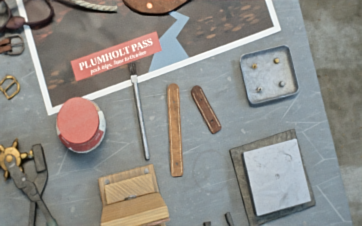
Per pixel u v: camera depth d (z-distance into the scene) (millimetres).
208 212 866
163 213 563
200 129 885
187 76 897
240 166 877
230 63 908
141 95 884
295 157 863
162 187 865
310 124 906
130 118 876
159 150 873
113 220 557
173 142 874
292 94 911
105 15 897
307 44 927
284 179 856
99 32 891
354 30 1965
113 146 867
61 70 875
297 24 931
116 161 863
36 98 865
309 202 880
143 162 868
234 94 900
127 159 866
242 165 878
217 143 885
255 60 911
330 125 1901
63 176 851
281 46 910
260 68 910
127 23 899
